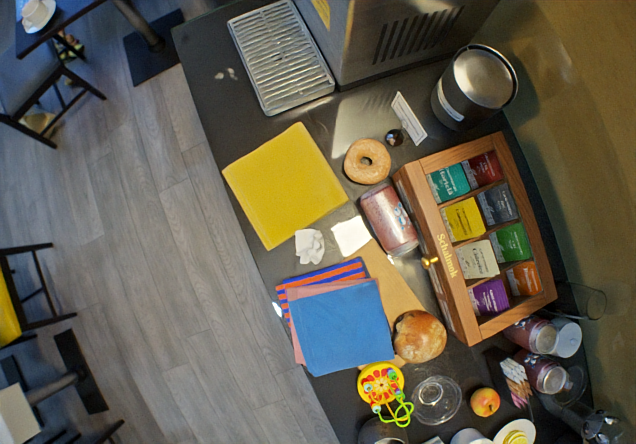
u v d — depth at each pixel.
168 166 1.505
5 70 1.058
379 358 0.571
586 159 0.442
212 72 0.615
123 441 1.449
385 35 0.439
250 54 0.603
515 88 0.475
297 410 1.464
